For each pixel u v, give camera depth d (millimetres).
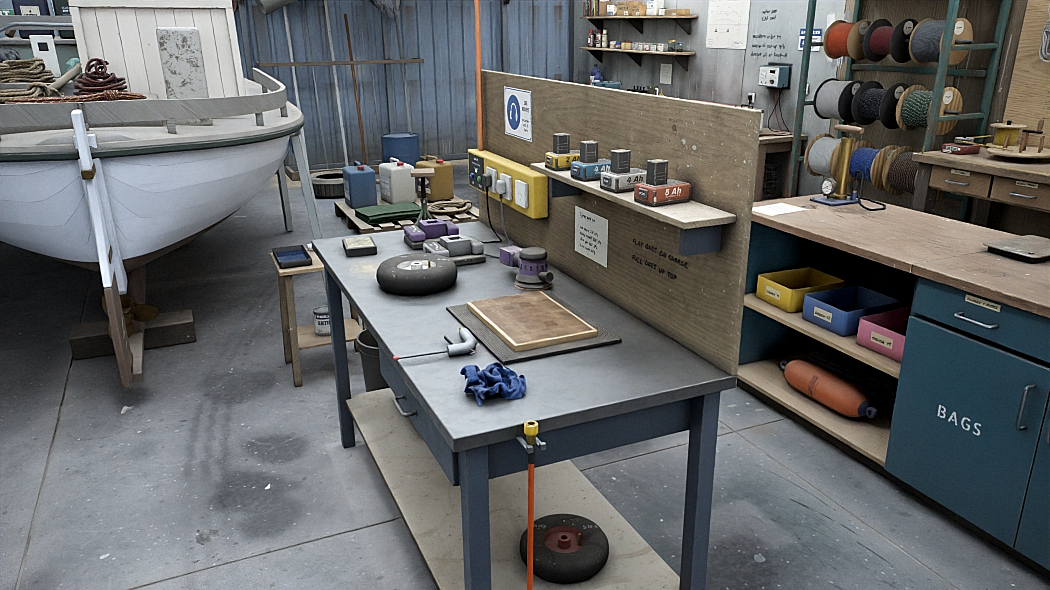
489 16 9767
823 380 3392
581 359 1981
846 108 5729
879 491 3007
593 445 1870
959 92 5093
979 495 2636
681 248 1815
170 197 3664
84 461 3269
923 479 2832
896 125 5470
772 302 3570
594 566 2187
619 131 2188
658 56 8394
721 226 1829
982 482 2618
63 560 2678
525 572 2243
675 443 3348
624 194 1993
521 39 9994
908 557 2646
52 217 3467
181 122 3935
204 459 3268
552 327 2107
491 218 3204
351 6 9083
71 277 5590
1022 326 2412
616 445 1900
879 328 3033
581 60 9936
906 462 2889
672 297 2065
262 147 4141
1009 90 4979
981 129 5138
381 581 2549
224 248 6264
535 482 2672
